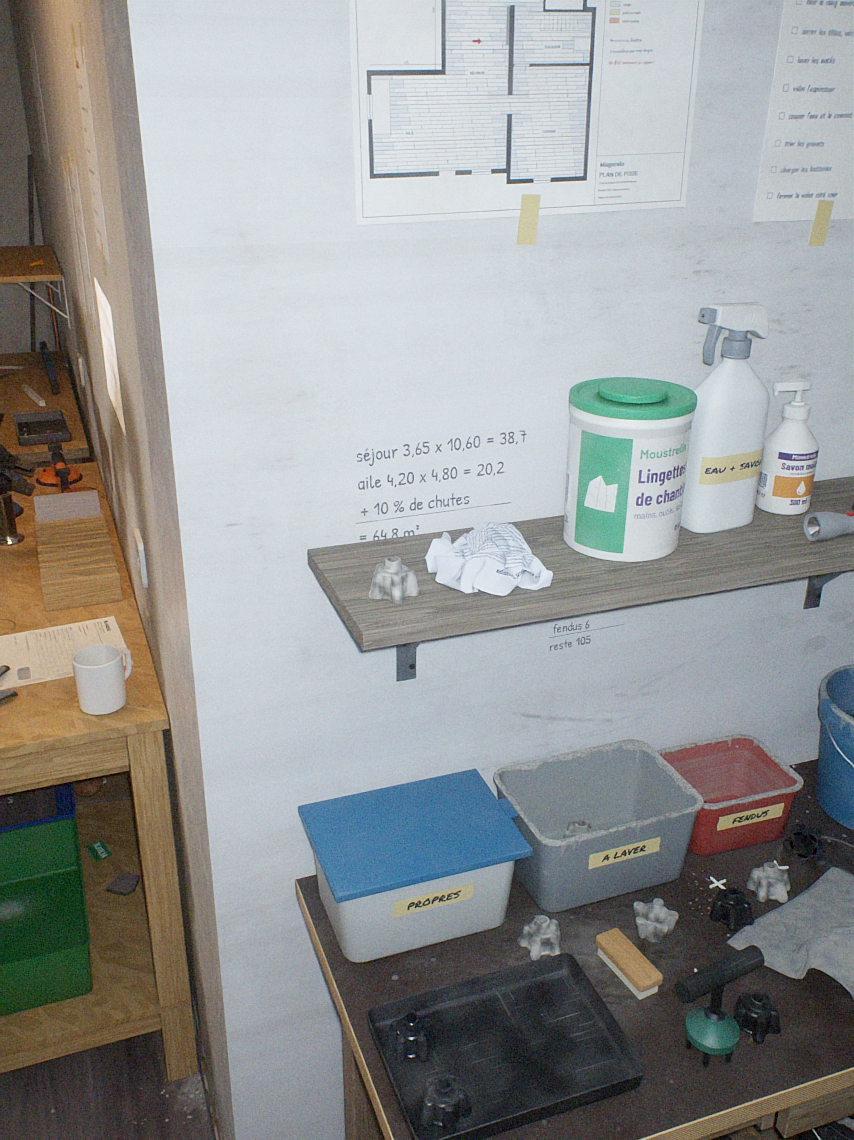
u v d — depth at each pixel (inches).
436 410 52.29
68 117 82.35
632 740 63.24
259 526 51.48
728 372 52.12
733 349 51.79
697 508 54.15
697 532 54.72
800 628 66.51
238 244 46.08
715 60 50.24
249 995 62.78
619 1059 48.85
